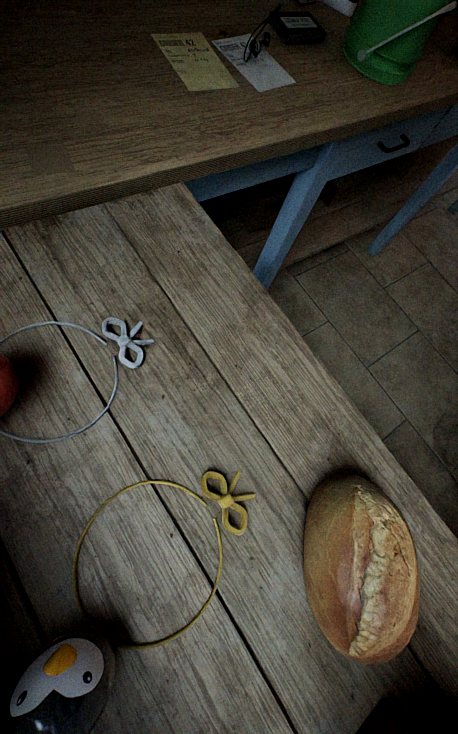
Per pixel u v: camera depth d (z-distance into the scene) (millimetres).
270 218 1275
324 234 1388
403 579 248
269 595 292
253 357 380
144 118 490
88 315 351
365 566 246
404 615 244
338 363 1446
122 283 376
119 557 277
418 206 1456
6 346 319
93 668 214
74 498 285
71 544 272
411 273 1793
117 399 325
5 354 316
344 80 675
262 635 280
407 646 309
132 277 382
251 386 366
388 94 696
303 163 706
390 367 1509
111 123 469
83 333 343
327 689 278
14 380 271
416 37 649
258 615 285
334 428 371
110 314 358
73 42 513
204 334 376
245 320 397
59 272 362
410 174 1674
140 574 276
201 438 331
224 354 373
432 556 342
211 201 1303
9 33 485
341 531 260
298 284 1564
